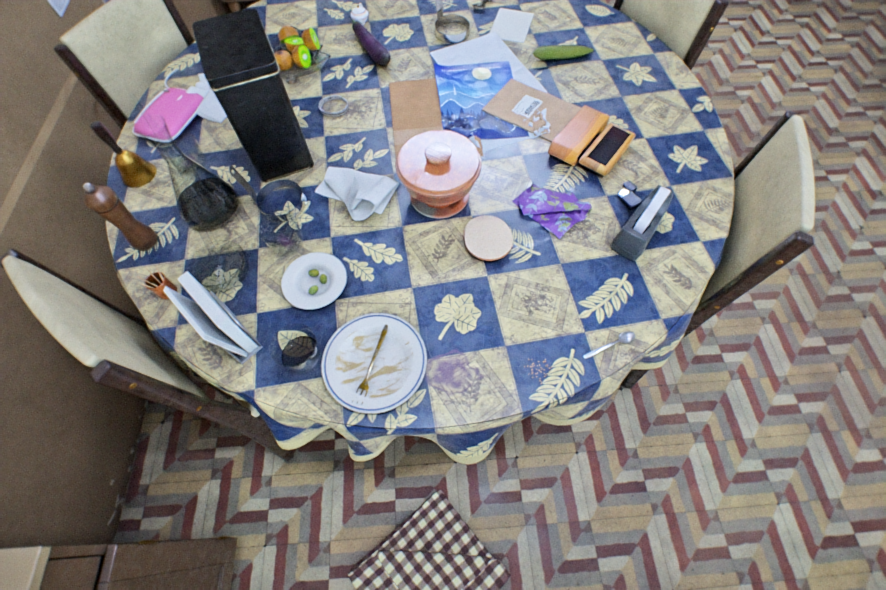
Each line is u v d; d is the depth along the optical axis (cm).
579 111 105.9
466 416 76.4
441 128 109.0
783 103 221.6
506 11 132.9
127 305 147.3
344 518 136.2
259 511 137.4
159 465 144.2
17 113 111.1
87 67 109.8
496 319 85.0
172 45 126.3
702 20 114.1
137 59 119.5
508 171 102.7
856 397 151.3
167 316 86.3
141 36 118.2
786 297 169.9
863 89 226.0
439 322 84.8
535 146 106.4
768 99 223.2
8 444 103.0
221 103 82.9
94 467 128.3
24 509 105.7
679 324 84.7
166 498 139.5
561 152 100.9
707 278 88.5
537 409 77.0
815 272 174.9
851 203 191.1
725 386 153.9
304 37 117.7
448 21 130.2
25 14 114.9
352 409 75.4
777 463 141.7
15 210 109.0
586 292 87.4
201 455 145.5
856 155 220.3
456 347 82.4
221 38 84.1
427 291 88.1
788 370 156.2
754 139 209.9
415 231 95.0
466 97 113.6
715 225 94.7
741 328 164.1
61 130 124.6
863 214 188.1
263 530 134.9
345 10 134.7
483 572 125.9
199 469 143.5
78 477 122.4
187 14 198.1
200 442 147.5
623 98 114.1
